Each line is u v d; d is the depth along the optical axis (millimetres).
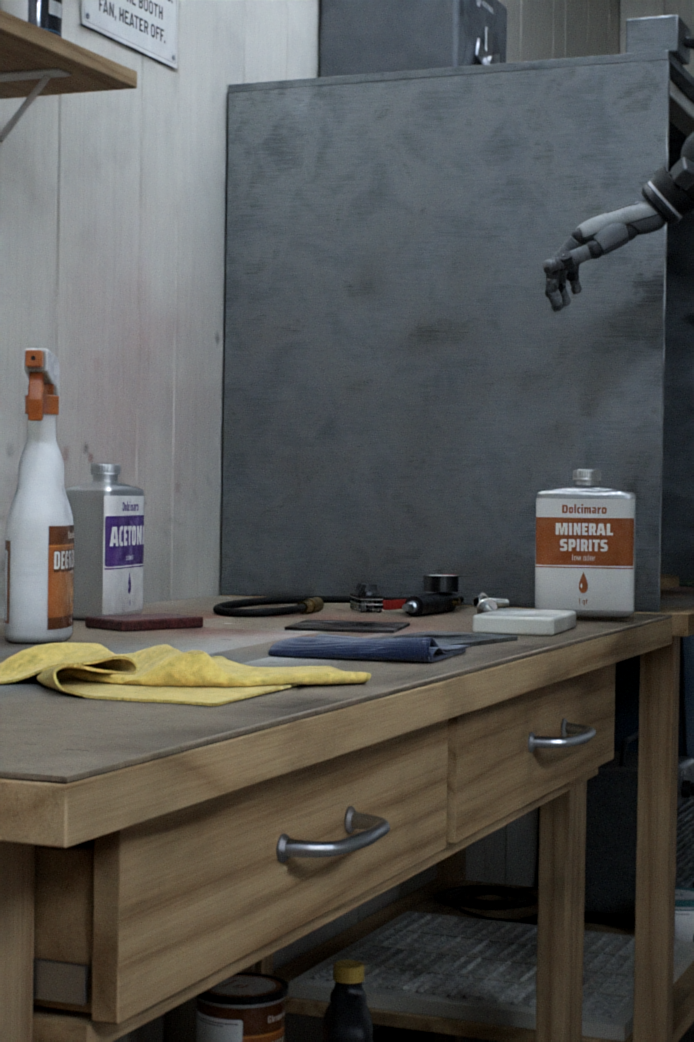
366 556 2518
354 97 2519
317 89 2540
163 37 2412
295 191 2554
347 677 1409
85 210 2242
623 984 2621
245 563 2589
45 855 1109
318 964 2712
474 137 2453
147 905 1118
